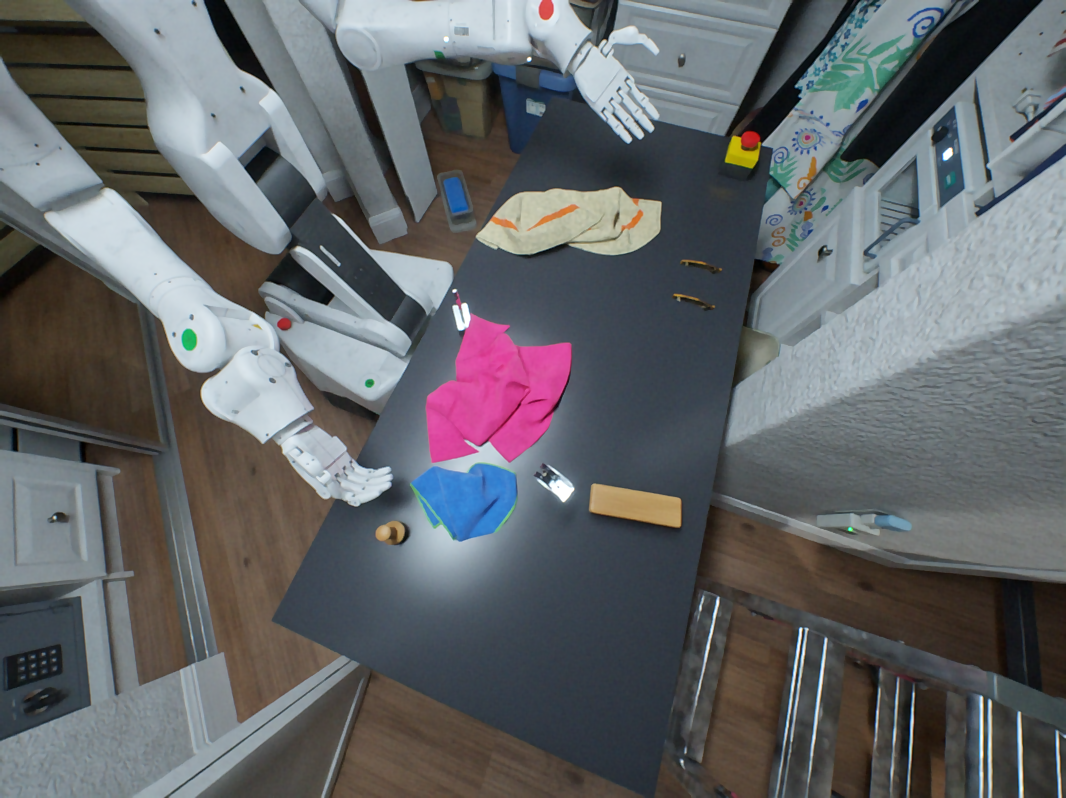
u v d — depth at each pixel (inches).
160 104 21.53
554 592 22.34
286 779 29.36
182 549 48.67
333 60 42.92
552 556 23.07
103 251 19.35
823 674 26.26
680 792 39.69
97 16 17.17
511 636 21.52
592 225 31.39
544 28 24.30
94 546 44.17
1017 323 12.72
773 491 37.96
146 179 64.41
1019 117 26.35
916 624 45.26
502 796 39.66
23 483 40.47
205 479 52.14
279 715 27.64
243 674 43.75
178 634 45.25
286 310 41.56
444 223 69.13
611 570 22.76
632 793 39.69
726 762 40.59
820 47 42.02
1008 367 14.43
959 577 47.12
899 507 30.44
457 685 20.67
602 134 37.18
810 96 39.27
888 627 45.17
